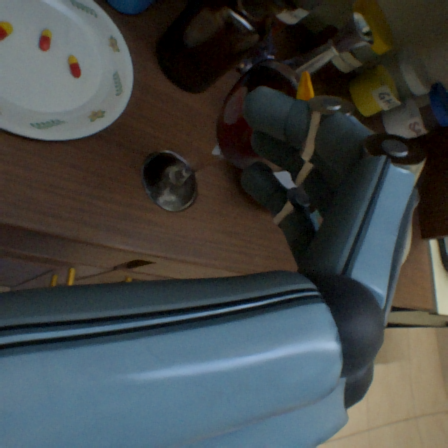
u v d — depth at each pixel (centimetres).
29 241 31.6
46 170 23.6
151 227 28.0
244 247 34.2
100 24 27.9
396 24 52.3
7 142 22.3
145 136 29.6
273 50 38.3
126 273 46.6
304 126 9.9
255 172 15.4
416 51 53.3
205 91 35.7
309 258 5.7
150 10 33.3
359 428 172.1
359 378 6.1
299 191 15.5
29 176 22.8
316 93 50.9
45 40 24.4
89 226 24.7
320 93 51.7
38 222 22.6
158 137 30.5
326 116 9.3
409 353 225.6
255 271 34.4
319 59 44.2
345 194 6.8
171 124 31.8
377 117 64.4
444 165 64.6
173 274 45.3
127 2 29.2
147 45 32.1
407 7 49.7
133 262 42.8
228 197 34.3
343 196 6.8
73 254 36.1
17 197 22.0
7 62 23.0
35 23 24.9
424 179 67.3
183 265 30.6
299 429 5.3
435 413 230.4
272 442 5.1
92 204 25.3
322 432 5.6
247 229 35.0
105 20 28.3
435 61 58.9
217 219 32.7
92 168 25.9
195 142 33.2
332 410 5.7
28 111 23.0
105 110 26.5
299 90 21.2
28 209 22.3
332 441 156.5
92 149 26.2
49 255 37.6
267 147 14.6
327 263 5.3
